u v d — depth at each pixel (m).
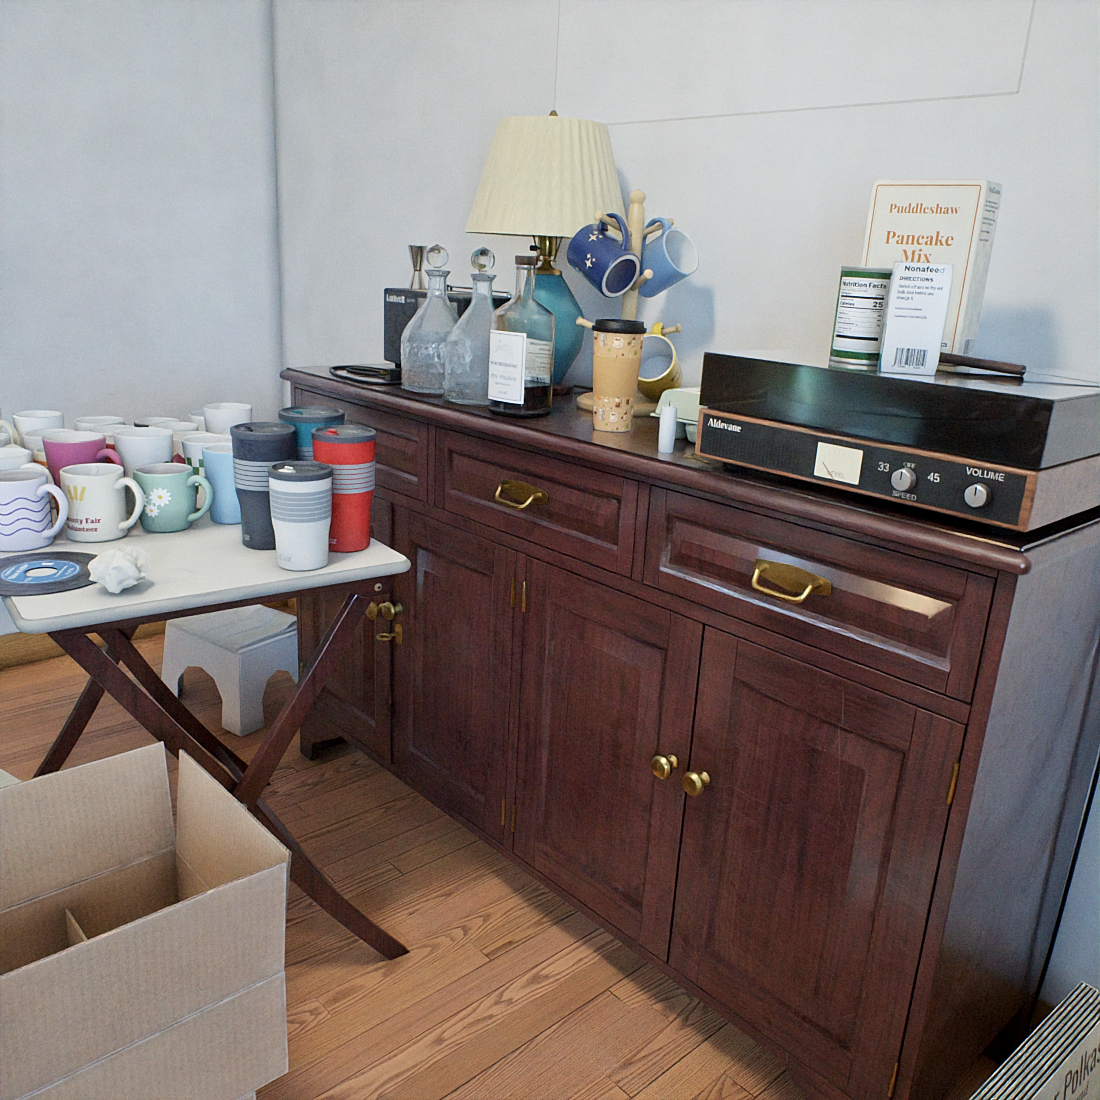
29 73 2.298
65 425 2.552
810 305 1.573
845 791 1.154
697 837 1.346
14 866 1.045
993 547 0.963
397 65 2.267
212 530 1.444
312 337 2.762
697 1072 1.423
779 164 1.572
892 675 1.085
